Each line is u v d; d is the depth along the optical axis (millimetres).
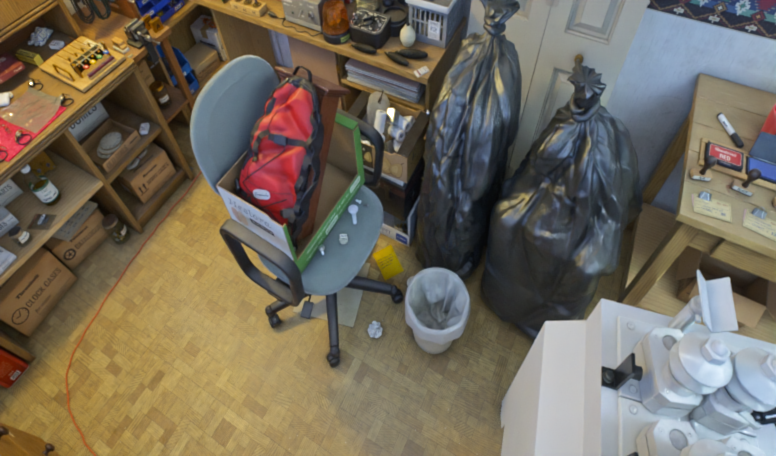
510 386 1604
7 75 1757
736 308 1576
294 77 1316
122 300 2046
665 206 2046
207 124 1308
